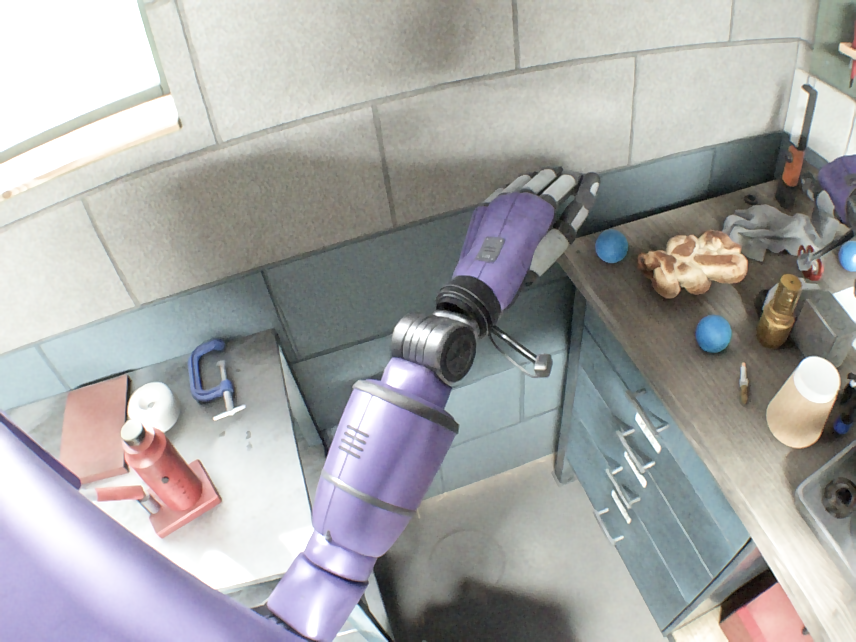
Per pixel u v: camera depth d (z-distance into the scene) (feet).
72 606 0.297
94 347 3.228
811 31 3.246
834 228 3.229
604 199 3.810
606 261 3.447
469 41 2.814
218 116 2.647
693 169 3.899
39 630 0.280
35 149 2.709
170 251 3.023
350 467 2.135
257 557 2.453
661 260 3.122
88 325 3.115
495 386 4.740
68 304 2.977
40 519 0.359
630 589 4.610
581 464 4.799
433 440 2.193
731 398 2.647
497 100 3.092
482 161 3.323
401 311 3.871
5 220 2.507
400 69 2.806
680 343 2.960
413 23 2.664
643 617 4.380
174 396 3.053
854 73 2.805
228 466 2.850
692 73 3.347
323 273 3.471
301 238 3.266
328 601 2.006
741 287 3.205
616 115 3.394
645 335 3.035
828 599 1.772
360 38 2.633
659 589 3.693
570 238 2.643
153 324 3.282
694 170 3.908
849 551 1.898
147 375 3.386
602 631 4.356
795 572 1.913
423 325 2.369
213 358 3.443
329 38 2.584
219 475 2.810
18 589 0.302
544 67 3.038
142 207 2.798
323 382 4.069
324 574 2.047
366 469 2.111
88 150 2.494
